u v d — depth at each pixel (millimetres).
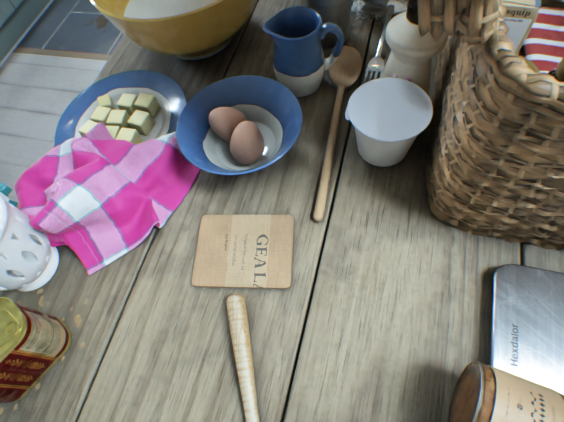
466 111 314
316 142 505
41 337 372
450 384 360
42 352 381
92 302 438
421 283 406
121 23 483
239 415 368
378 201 456
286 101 468
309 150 501
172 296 431
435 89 500
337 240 439
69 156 491
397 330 388
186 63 605
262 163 476
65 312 436
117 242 465
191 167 506
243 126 442
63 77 1768
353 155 490
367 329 391
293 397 370
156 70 606
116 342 414
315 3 518
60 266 464
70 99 1693
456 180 368
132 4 597
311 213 459
